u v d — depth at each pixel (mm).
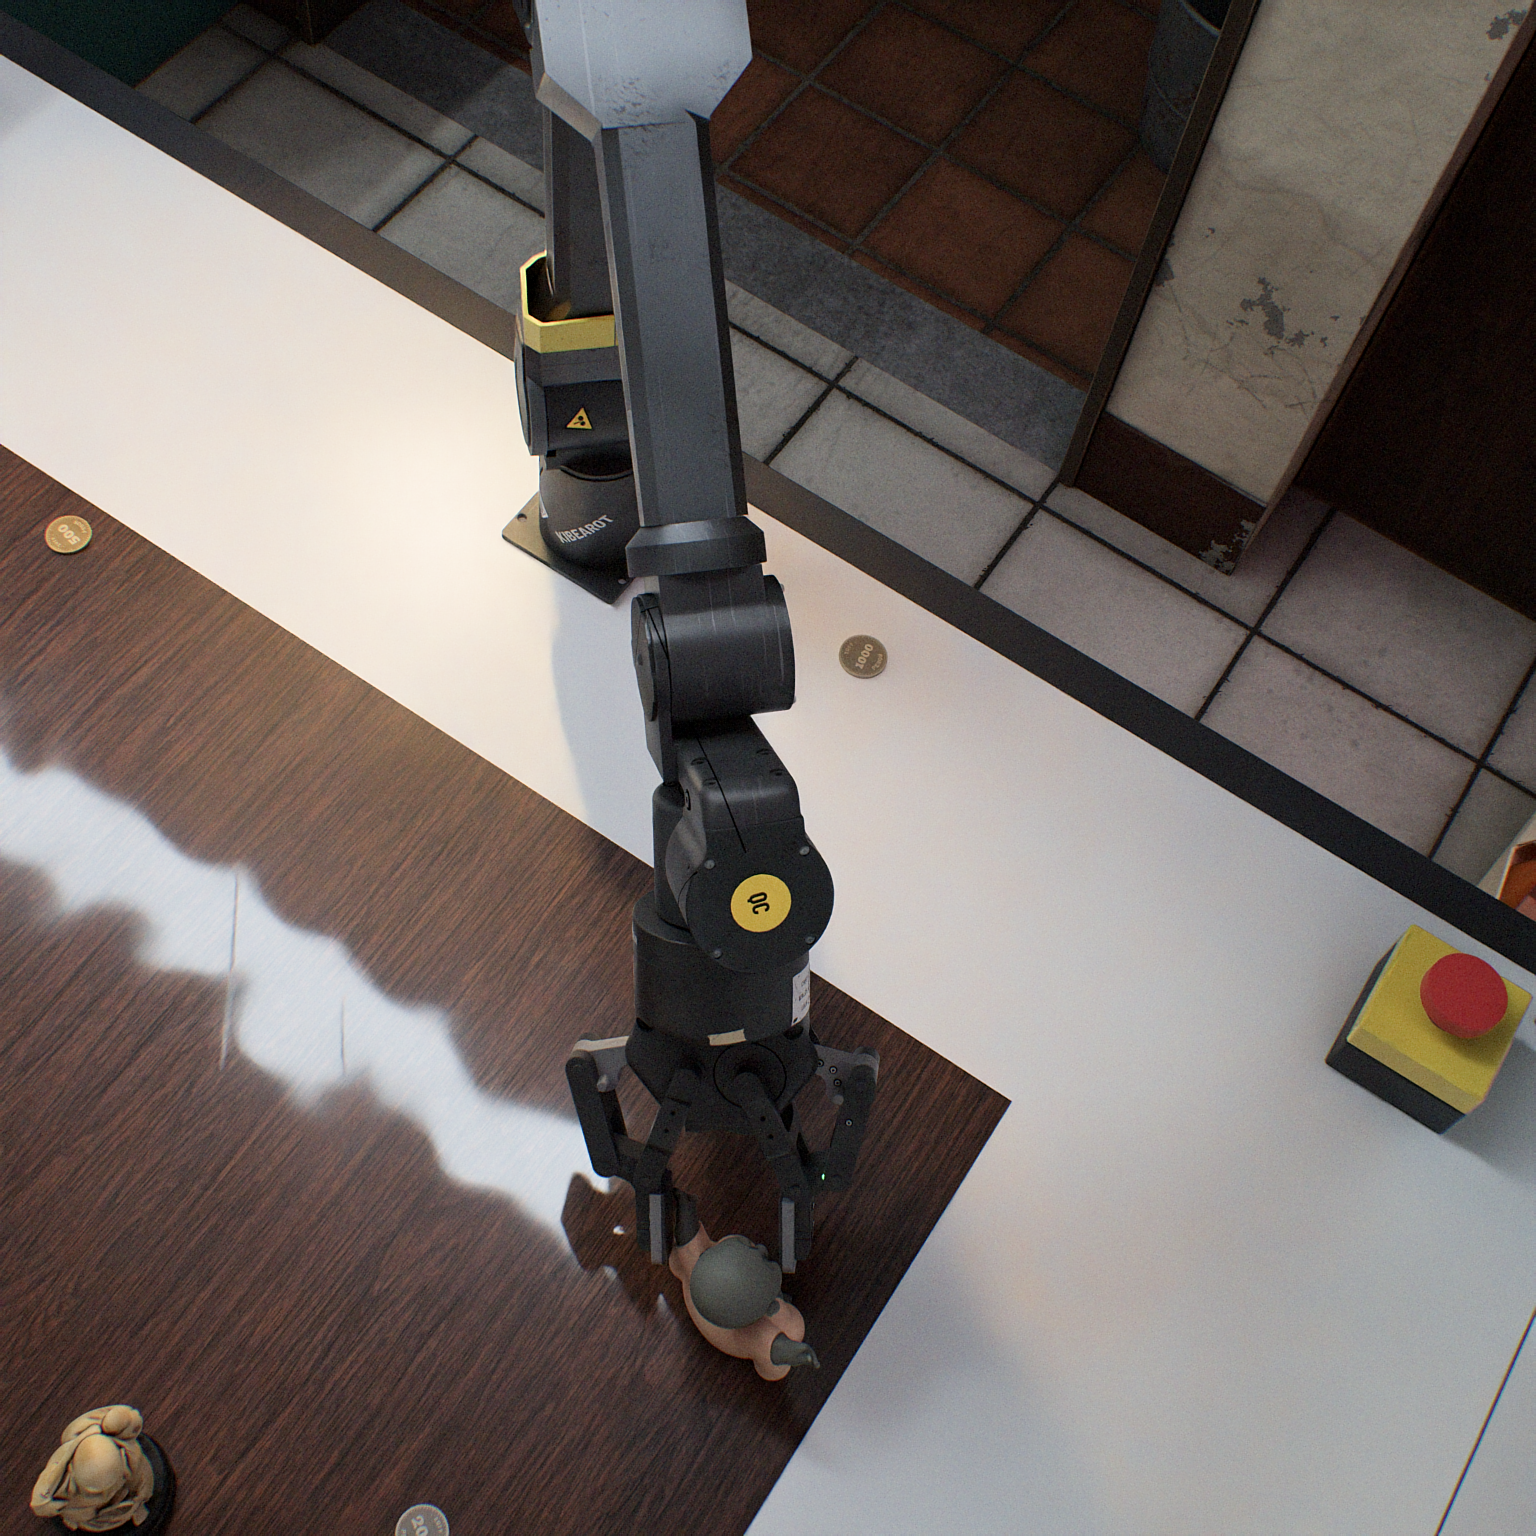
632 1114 981
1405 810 2144
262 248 1222
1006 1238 970
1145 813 1091
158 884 1015
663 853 820
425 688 1085
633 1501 895
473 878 1033
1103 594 2242
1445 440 2162
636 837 1054
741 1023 823
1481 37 1622
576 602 1121
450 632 1104
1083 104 2616
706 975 815
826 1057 857
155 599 1095
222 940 1004
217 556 1113
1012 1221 974
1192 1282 968
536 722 1082
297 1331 916
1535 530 2181
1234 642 2228
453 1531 881
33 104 1260
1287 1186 996
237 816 1037
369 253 1232
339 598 1107
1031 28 2676
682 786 790
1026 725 1111
